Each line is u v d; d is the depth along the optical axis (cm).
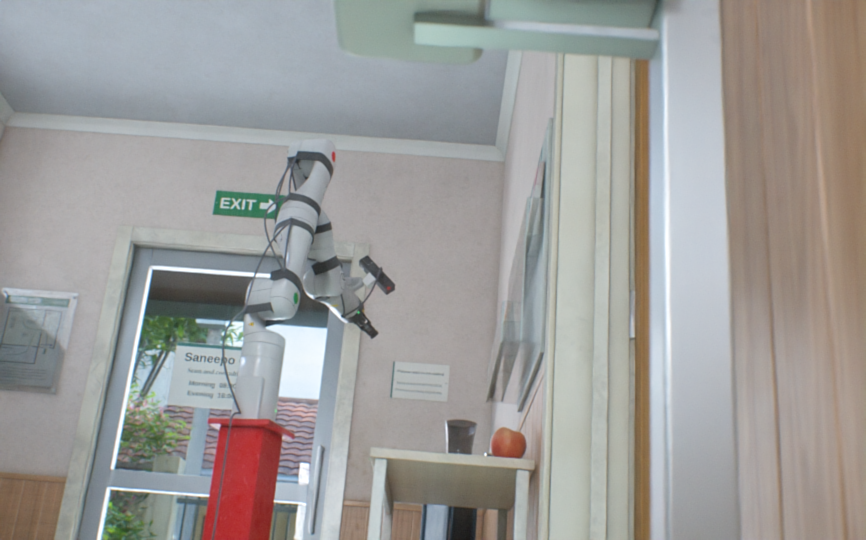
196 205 488.4
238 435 206.7
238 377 212.2
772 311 68.6
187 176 494.1
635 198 219.6
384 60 432.1
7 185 491.7
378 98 461.9
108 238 481.7
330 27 412.4
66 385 455.2
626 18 68.5
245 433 206.4
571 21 69.3
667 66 63.8
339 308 261.4
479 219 486.5
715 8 65.4
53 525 431.7
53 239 481.4
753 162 75.1
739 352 75.1
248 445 205.3
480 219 486.5
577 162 223.7
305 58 435.4
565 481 197.9
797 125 65.9
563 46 66.9
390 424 449.5
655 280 60.9
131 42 434.3
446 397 453.7
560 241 216.6
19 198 489.2
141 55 443.4
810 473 59.1
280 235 228.6
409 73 440.2
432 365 459.1
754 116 75.7
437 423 449.8
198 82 461.0
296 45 426.6
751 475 70.1
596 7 67.6
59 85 473.3
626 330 209.4
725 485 54.1
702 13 65.2
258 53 434.6
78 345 462.1
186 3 404.7
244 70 448.3
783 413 64.5
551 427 202.7
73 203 488.4
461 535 309.0
